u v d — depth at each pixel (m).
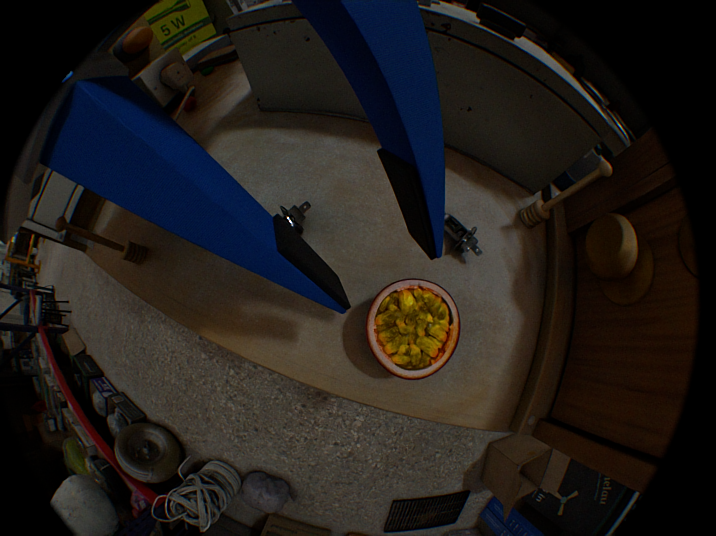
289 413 0.866
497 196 0.156
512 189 0.157
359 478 0.822
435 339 0.114
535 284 0.147
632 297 0.056
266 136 0.168
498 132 0.115
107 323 0.934
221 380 0.886
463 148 0.153
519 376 0.139
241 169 0.164
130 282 0.156
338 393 0.142
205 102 0.185
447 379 0.141
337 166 0.161
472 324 0.145
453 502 0.767
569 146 0.077
